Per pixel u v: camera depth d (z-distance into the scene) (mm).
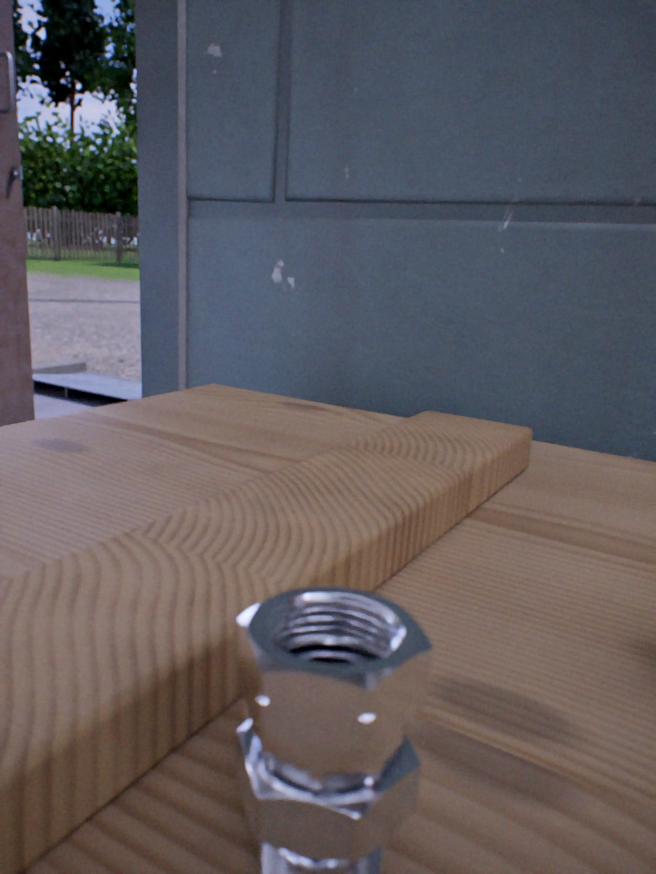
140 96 591
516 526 286
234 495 240
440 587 230
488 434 340
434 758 152
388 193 493
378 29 475
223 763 147
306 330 552
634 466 379
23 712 126
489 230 463
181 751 150
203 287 597
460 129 459
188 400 483
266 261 559
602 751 157
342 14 486
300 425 431
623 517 302
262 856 118
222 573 183
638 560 259
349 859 104
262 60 525
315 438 403
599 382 446
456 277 481
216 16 538
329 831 103
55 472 323
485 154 454
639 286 423
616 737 162
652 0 391
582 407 454
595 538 277
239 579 180
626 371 436
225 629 158
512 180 448
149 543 199
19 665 140
